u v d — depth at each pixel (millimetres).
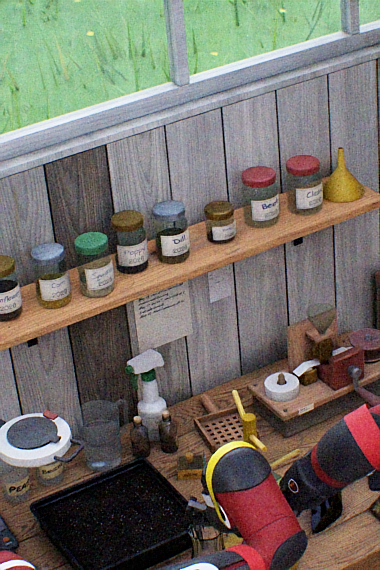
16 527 2789
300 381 3023
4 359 2847
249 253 2853
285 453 2933
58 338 2899
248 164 2974
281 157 3014
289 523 1977
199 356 3133
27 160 2680
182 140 2853
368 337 3072
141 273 2796
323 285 3248
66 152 2714
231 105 2882
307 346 3031
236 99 2881
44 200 2735
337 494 2728
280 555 1940
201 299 3064
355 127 3093
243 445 2031
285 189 3060
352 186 2992
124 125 2785
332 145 3079
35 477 2928
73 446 3014
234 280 3098
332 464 2066
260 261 3110
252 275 3115
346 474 2064
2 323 2672
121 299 2726
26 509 2837
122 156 2791
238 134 2925
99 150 2755
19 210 2714
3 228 2711
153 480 2832
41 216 2747
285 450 2942
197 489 2852
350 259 3260
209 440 2956
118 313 2956
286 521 1976
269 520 1971
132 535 2680
